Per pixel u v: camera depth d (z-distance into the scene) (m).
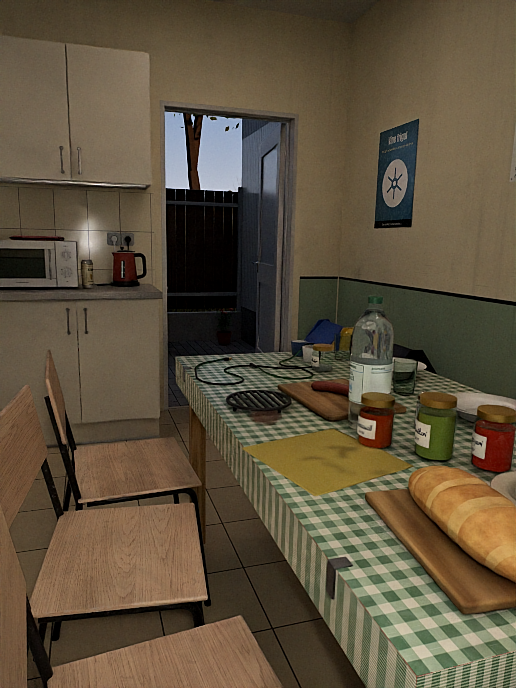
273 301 4.134
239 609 1.740
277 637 1.620
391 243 3.280
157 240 3.537
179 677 0.911
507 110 2.343
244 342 6.444
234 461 1.229
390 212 3.270
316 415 1.371
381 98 3.324
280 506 0.931
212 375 1.763
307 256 3.882
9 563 0.778
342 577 0.704
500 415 1.017
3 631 0.627
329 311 4.018
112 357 3.014
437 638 0.598
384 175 3.318
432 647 0.584
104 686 0.890
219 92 3.475
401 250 3.179
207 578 1.739
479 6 2.482
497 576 0.687
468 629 0.613
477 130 2.526
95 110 2.969
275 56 3.538
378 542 0.789
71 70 2.895
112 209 3.407
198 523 1.682
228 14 3.399
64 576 1.178
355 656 0.676
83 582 1.159
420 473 0.859
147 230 3.498
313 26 3.576
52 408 1.459
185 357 2.030
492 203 2.452
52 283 2.986
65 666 0.930
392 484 0.982
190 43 3.364
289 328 3.949
